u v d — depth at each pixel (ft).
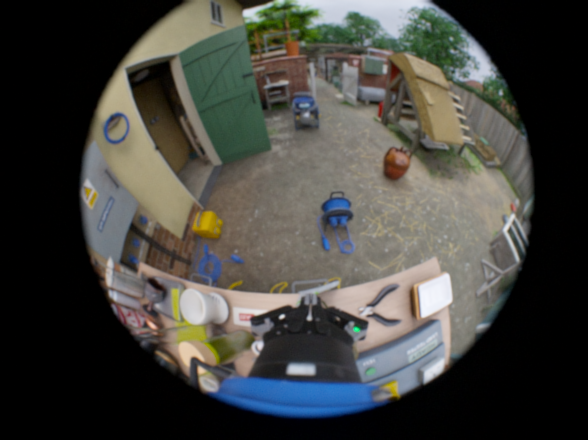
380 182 5.295
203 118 4.815
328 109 10.774
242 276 3.449
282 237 4.221
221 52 3.013
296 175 5.884
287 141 7.722
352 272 3.371
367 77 10.903
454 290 2.132
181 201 3.833
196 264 3.596
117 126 0.950
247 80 4.339
